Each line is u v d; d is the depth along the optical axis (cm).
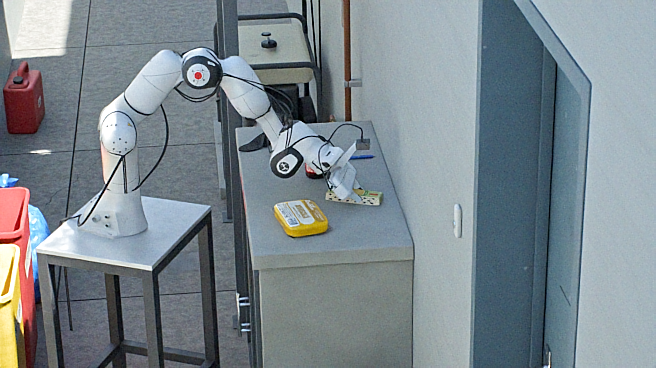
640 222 222.1
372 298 461.1
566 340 340.1
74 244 477.4
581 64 249.7
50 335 488.4
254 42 701.5
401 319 465.3
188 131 758.9
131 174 476.2
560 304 343.7
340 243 454.4
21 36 892.3
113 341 533.9
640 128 219.3
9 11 858.6
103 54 862.1
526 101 338.1
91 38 887.1
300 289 457.2
